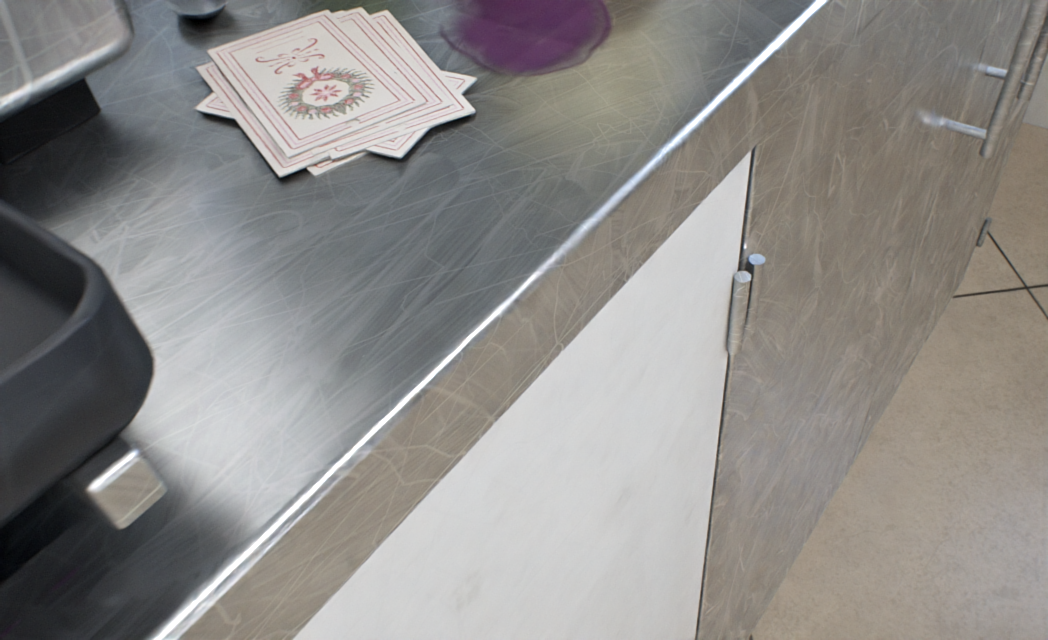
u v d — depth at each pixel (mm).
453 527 271
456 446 233
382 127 286
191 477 197
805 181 431
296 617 204
